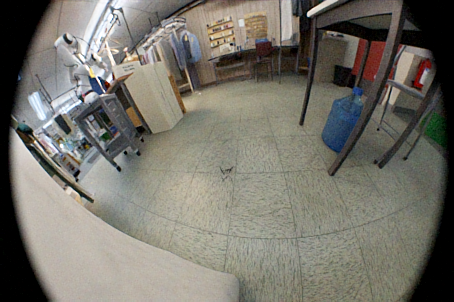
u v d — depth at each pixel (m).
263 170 0.560
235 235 0.371
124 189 0.681
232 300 0.106
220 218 0.432
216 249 0.345
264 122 0.904
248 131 0.855
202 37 2.454
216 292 0.108
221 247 0.348
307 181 0.446
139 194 0.614
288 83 1.803
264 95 1.445
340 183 0.375
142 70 0.791
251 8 1.809
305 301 0.162
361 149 0.443
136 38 2.064
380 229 0.167
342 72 1.234
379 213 0.202
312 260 0.237
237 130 0.901
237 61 2.845
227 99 1.639
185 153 0.834
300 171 0.495
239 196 0.488
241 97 1.566
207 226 0.416
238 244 0.345
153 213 0.495
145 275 0.076
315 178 0.442
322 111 0.858
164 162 0.815
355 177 0.357
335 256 0.211
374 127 0.518
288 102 1.128
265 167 0.571
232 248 0.339
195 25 2.220
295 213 0.368
